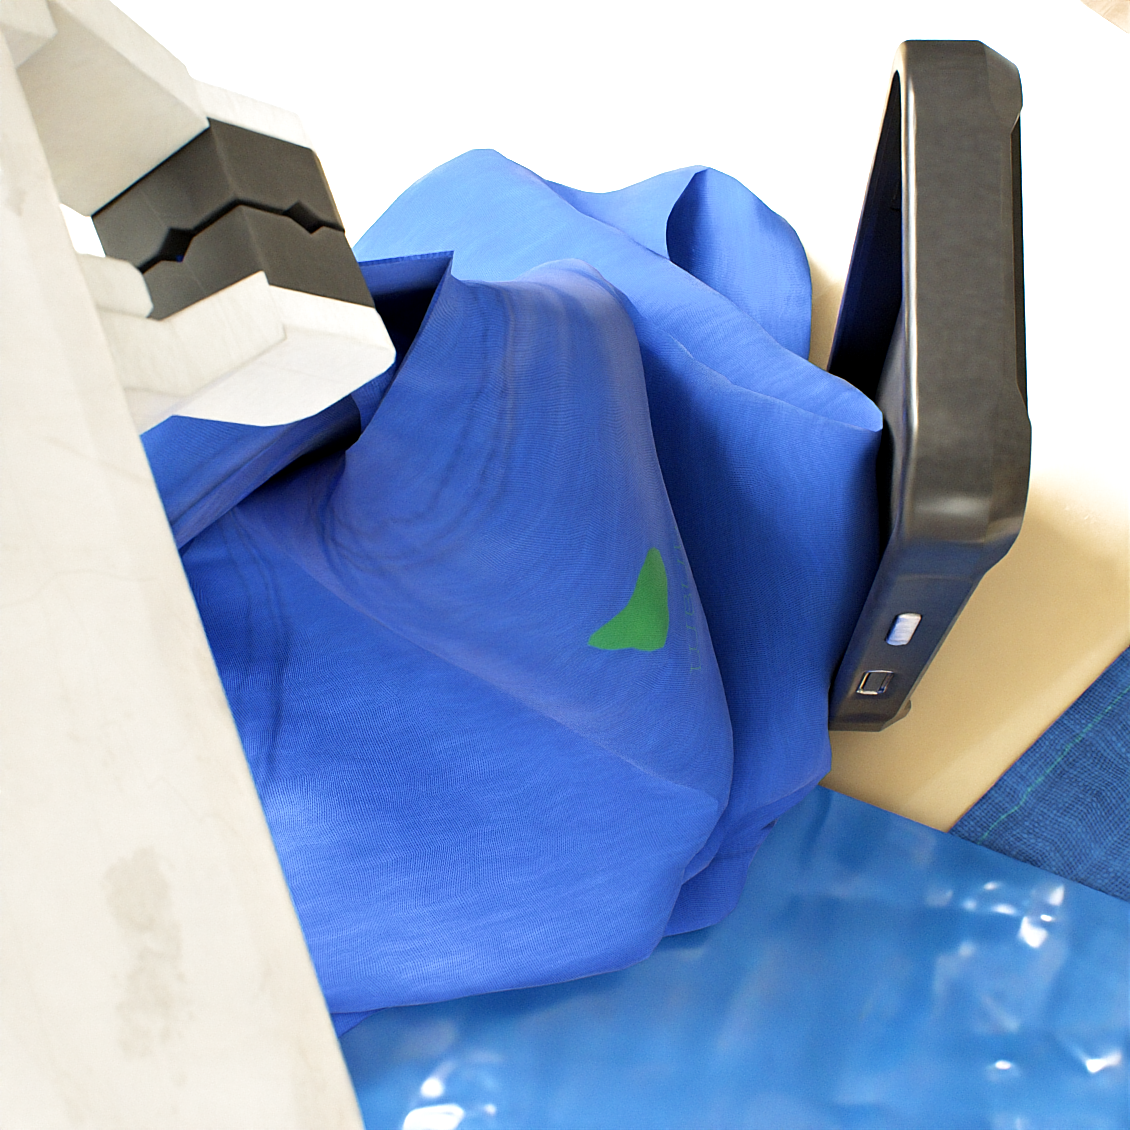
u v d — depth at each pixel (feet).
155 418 0.543
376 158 1.416
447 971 1.133
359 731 1.183
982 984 1.205
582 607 0.923
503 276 1.298
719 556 1.158
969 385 0.795
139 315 0.531
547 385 0.826
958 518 0.800
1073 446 1.327
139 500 0.458
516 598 0.910
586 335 0.872
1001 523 0.806
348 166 1.414
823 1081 1.194
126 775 0.412
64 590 0.424
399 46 1.444
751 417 1.164
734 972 1.209
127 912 0.395
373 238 1.338
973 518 0.799
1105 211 1.380
